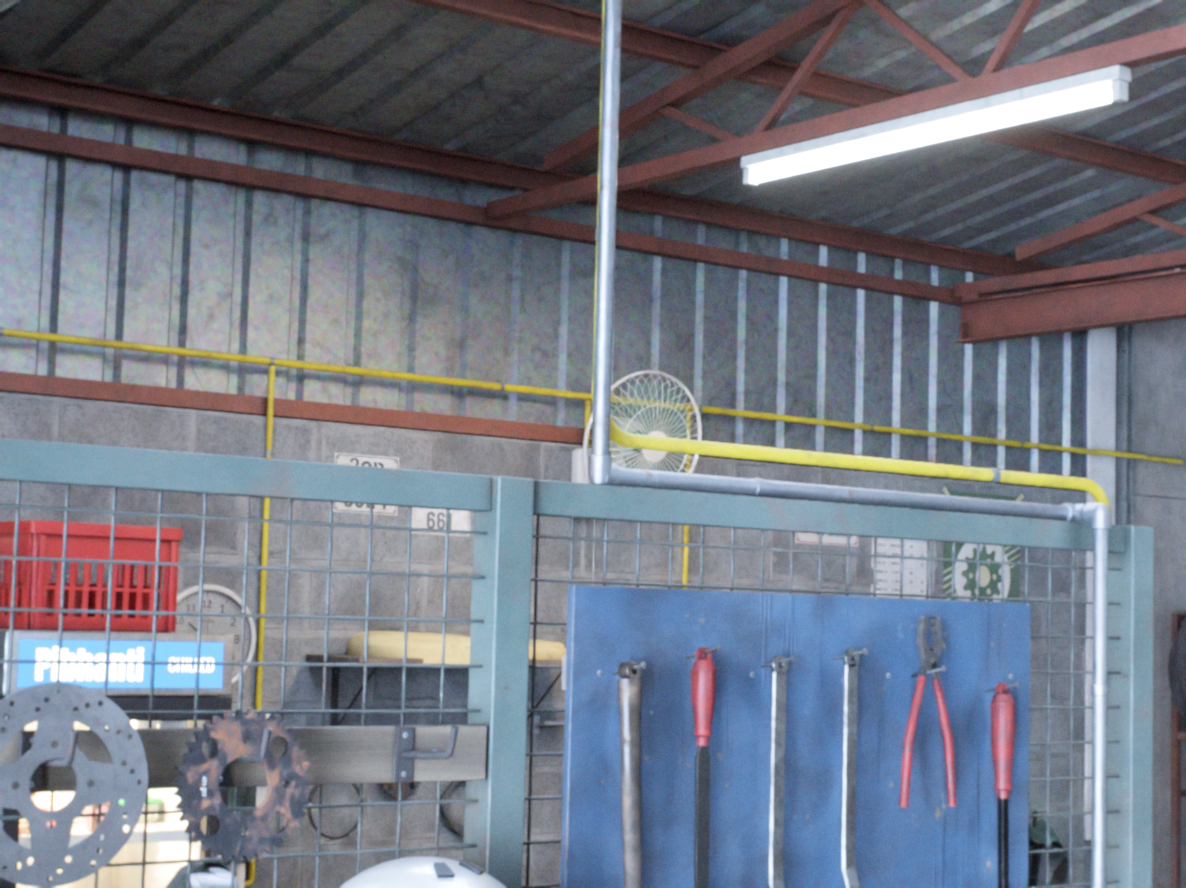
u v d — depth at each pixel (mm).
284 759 2069
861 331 7406
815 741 2545
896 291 7442
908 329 7543
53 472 2009
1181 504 8384
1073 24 5691
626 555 6619
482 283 6398
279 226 5972
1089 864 7916
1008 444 7732
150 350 5623
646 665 2317
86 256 5604
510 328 6481
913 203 7080
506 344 6468
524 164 6389
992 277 7837
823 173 6713
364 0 5218
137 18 5197
